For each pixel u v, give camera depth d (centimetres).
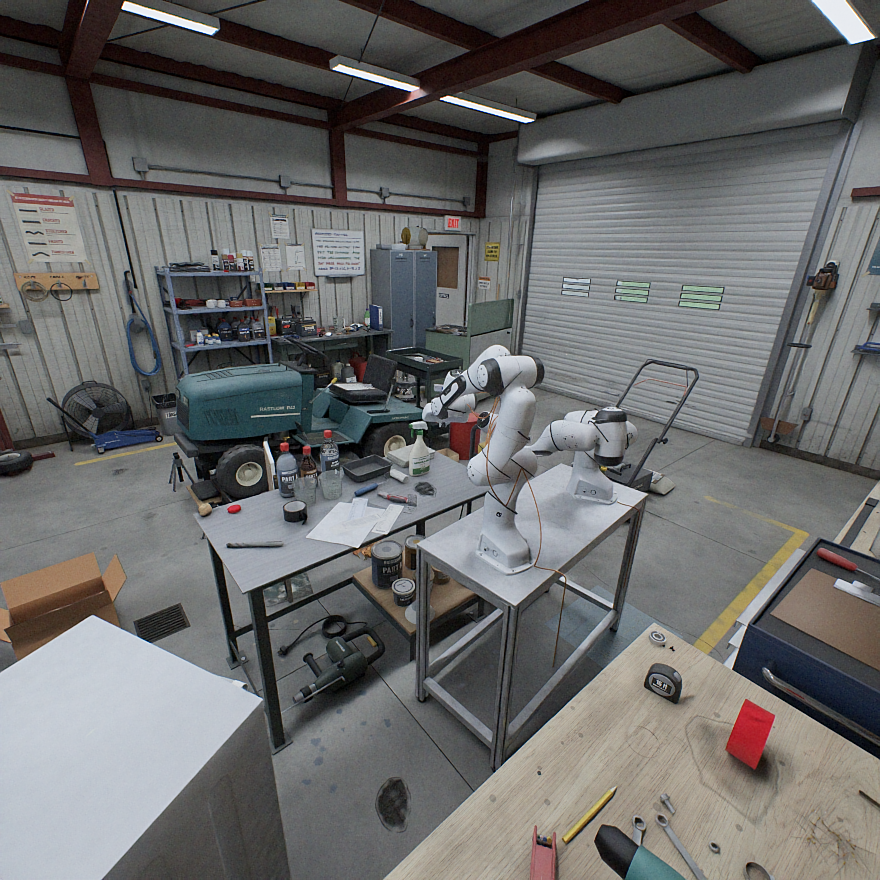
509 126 594.6
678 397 521.1
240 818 105.3
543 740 95.0
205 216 471.0
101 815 83.8
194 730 98.2
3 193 379.1
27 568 279.0
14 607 218.8
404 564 261.3
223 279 498.7
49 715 100.9
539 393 642.7
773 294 436.0
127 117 413.1
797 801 86.1
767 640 114.4
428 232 647.7
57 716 100.7
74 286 420.5
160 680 109.1
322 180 534.1
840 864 77.6
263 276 523.6
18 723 99.3
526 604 149.8
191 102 436.4
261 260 517.1
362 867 148.5
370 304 620.8
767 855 78.3
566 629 242.0
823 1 263.1
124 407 459.7
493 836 79.5
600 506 200.9
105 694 105.6
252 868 113.1
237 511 191.0
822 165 393.8
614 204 533.1
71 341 435.0
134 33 337.8
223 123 458.0
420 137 595.5
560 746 94.0
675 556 302.9
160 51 394.7
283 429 344.3
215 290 497.0
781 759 93.0
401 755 180.7
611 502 202.6
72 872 76.4
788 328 433.4
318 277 564.4
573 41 292.0
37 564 282.5
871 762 93.1
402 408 400.4
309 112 504.3
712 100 408.6
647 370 542.5
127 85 401.6
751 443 474.4
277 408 336.2
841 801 86.4
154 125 426.1
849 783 89.3
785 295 429.4
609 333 569.2
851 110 359.8
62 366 435.4
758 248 437.8
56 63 377.2
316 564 167.2
